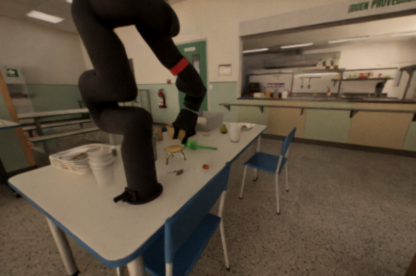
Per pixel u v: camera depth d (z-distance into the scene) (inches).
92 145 33.19
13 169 73.45
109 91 16.06
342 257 38.32
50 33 189.95
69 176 26.81
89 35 13.88
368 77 163.62
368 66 261.99
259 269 35.72
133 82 17.25
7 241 42.31
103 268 35.89
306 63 267.33
